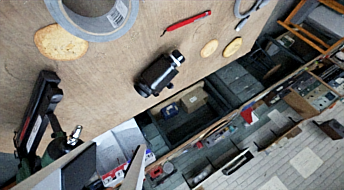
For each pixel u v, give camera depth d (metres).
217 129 1.962
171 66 0.372
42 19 0.210
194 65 0.536
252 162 2.256
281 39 2.711
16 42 0.214
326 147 2.317
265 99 2.286
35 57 0.242
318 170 2.185
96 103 0.410
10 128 0.322
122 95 0.445
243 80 2.149
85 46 0.266
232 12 0.421
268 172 2.194
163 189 2.140
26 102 0.295
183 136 2.451
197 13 0.354
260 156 2.287
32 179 0.062
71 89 0.329
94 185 1.832
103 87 0.377
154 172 1.836
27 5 0.191
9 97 0.270
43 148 0.438
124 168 1.282
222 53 0.580
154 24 0.314
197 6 0.338
